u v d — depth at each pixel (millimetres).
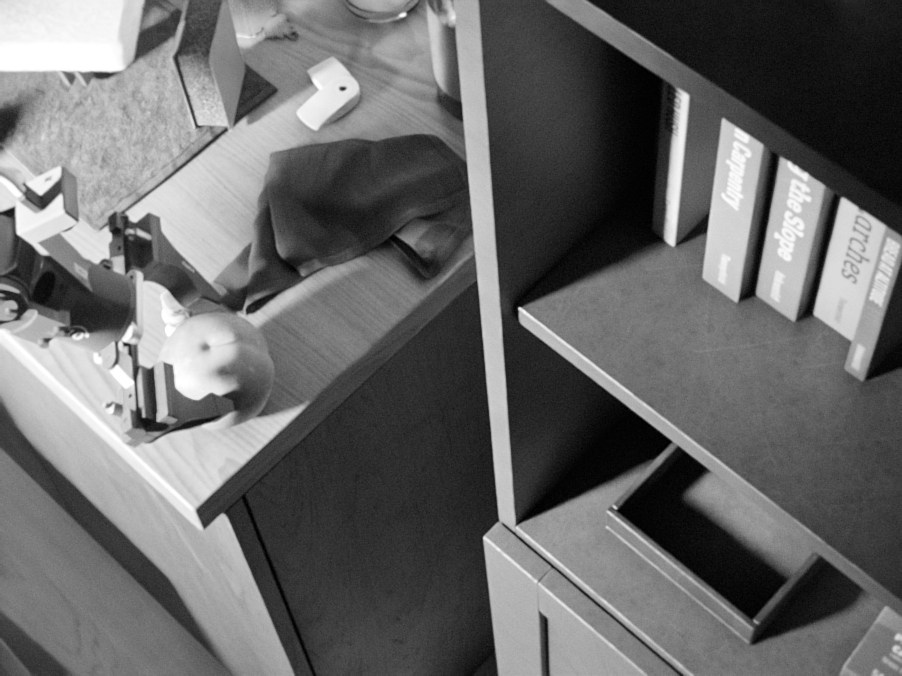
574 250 1042
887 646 1202
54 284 1093
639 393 988
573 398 1215
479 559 1736
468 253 1279
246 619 1516
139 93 1378
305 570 1404
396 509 1477
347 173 1281
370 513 1437
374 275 1275
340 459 1322
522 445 1193
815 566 1234
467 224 1287
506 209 937
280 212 1289
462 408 1451
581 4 738
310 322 1258
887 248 869
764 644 1229
